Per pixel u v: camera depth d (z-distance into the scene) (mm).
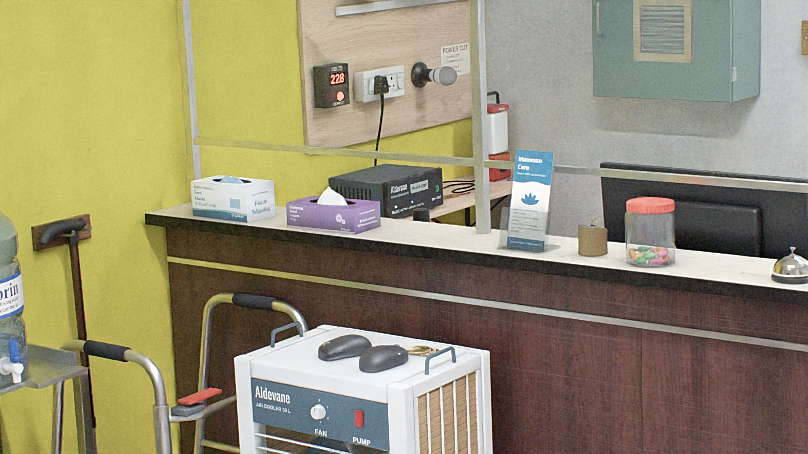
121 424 4063
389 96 4754
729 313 3174
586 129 5066
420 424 3225
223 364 4064
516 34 5157
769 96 4673
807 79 4593
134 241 4042
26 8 3697
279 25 4416
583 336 3392
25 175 3739
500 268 3489
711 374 3224
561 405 3459
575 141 5099
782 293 3021
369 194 4495
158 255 4116
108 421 4025
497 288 3504
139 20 3989
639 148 4965
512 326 3498
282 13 4422
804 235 3287
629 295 3305
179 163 4148
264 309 3868
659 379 3299
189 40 4073
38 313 3808
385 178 4524
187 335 4124
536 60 5130
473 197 4822
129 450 4094
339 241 3661
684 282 3142
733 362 3189
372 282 3716
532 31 5119
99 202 3934
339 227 3685
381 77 4673
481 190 3594
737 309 3162
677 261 3270
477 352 3387
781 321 3109
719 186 3383
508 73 5204
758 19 4629
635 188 3521
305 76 4498
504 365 3531
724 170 4804
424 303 3634
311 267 3821
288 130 4487
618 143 5006
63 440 3908
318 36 4528
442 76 4844
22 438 3802
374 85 4680
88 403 3478
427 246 3512
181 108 4136
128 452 4092
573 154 5113
